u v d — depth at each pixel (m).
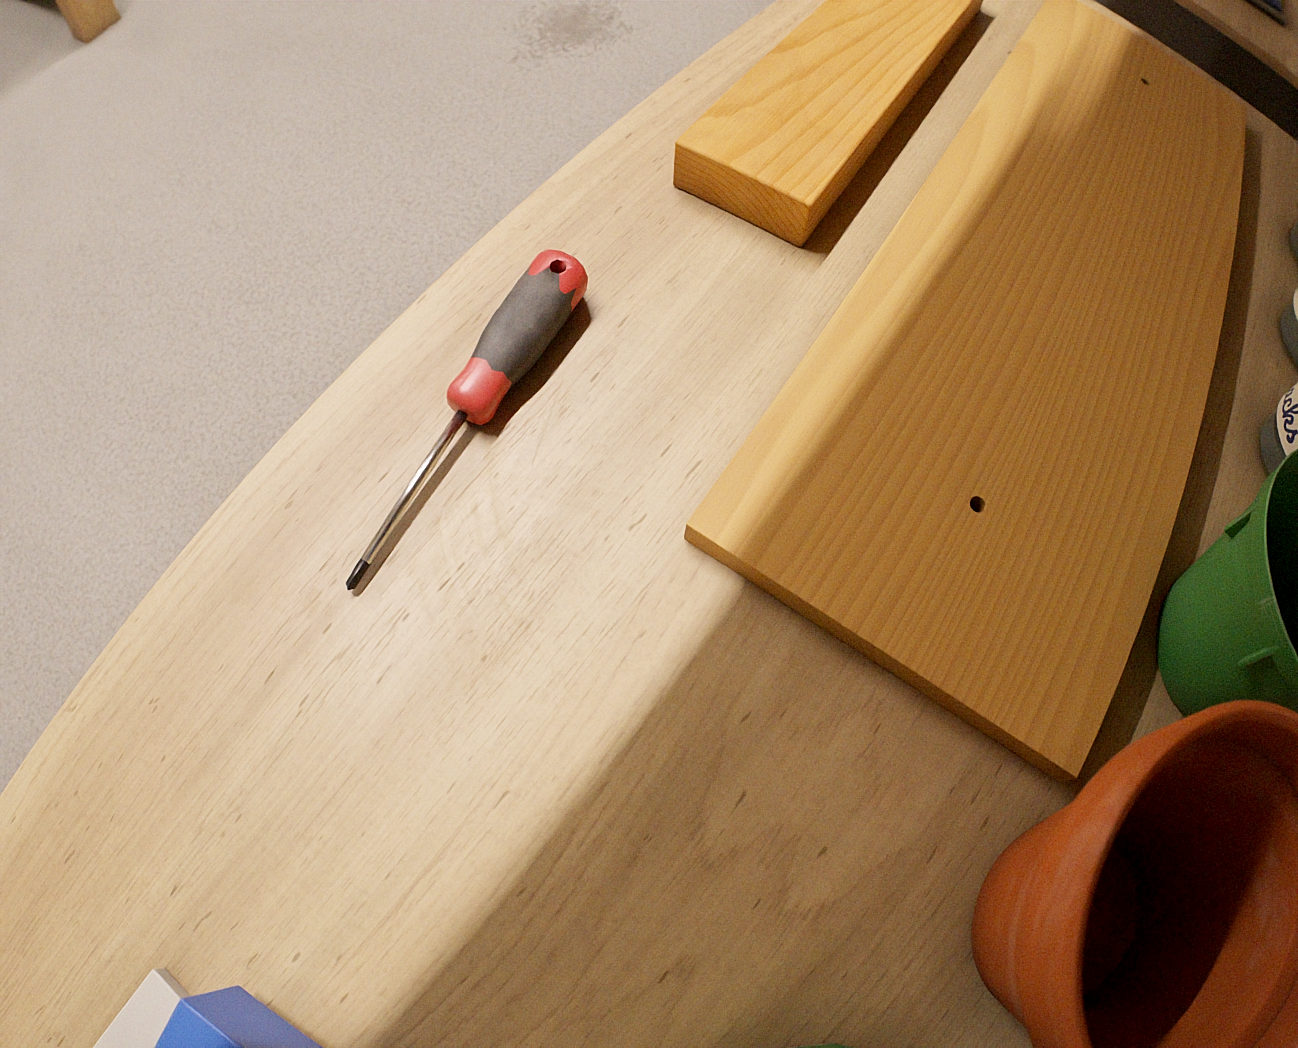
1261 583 0.260
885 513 0.377
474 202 0.741
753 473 0.386
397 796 0.345
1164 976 0.260
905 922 0.319
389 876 0.330
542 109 0.795
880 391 0.403
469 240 0.721
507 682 0.366
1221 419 0.420
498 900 0.327
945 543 0.371
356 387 0.428
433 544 0.392
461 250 0.717
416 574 0.386
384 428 0.417
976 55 0.554
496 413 0.420
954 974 0.307
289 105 0.818
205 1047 0.237
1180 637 0.336
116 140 0.820
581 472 0.406
